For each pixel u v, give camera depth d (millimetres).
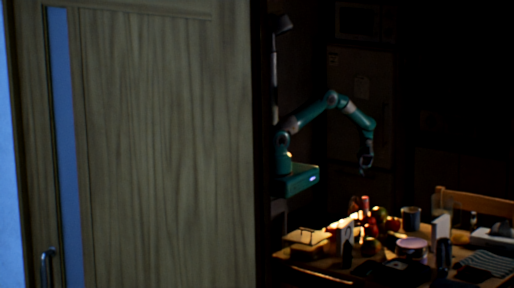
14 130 3276
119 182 3082
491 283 4036
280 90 6580
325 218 6925
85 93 3088
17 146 3285
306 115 4661
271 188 4608
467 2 6643
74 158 3193
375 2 6434
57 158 3241
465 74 6760
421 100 6706
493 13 6552
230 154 2789
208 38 2755
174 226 2982
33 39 3169
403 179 6666
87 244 3224
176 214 2967
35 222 3354
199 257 2948
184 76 2835
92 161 3133
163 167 2958
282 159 4622
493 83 6655
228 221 2846
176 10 2796
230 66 2724
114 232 3142
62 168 3237
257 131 2744
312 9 6731
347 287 3842
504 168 6172
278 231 6703
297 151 6824
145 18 2876
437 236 4345
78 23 3036
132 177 3043
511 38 6485
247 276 2847
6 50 3216
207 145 2838
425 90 6730
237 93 2729
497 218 6271
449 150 6368
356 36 6524
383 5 6359
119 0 2916
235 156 2780
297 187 4636
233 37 2697
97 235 3192
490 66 6608
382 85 6422
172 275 3030
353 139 6638
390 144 6482
